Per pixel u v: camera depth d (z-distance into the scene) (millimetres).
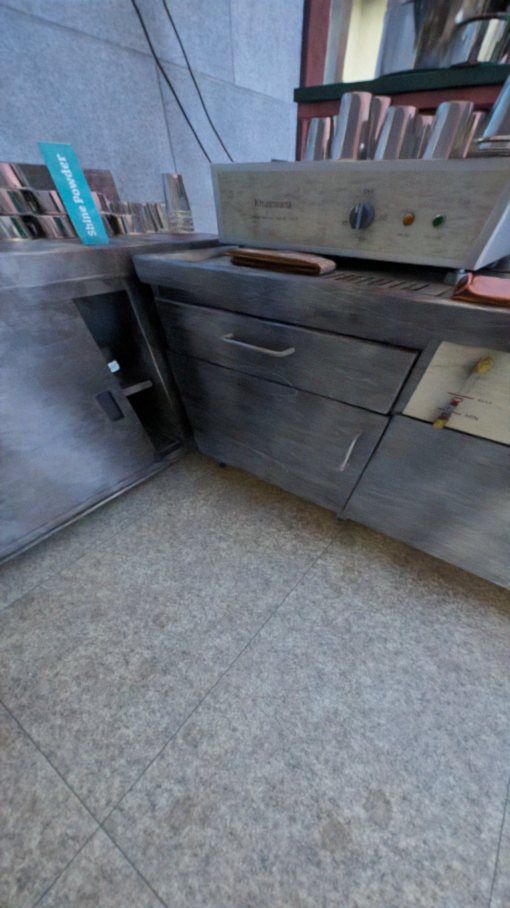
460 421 458
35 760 583
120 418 786
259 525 1015
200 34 773
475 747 614
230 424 821
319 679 694
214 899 473
